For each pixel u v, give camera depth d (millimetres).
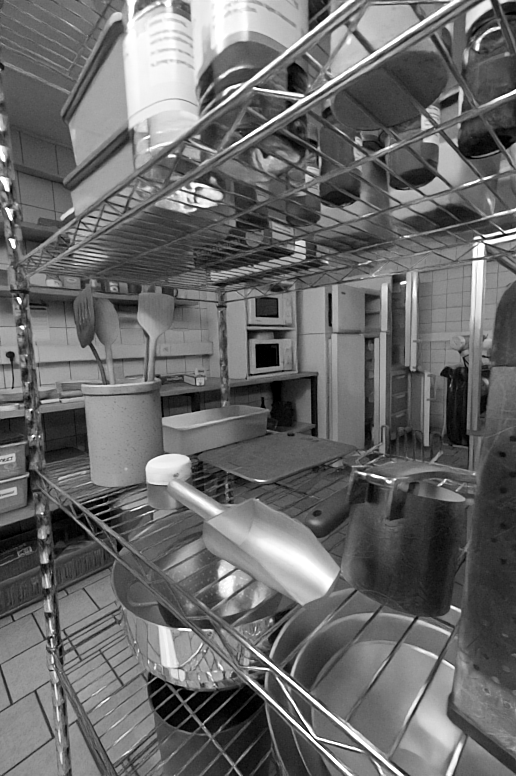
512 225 3451
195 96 321
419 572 259
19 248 629
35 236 1818
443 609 265
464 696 199
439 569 261
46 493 617
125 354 2241
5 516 1490
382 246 593
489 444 184
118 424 546
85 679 1218
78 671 1249
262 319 2571
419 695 219
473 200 428
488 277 3701
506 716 183
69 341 2057
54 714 723
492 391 183
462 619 199
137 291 2133
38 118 1704
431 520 261
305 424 2988
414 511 262
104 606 1553
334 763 210
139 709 1111
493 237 529
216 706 914
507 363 197
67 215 632
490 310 3717
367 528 280
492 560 185
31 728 1072
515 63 198
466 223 448
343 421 2983
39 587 1597
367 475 266
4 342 1841
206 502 387
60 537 2006
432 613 260
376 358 3266
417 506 262
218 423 746
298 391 3150
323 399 2970
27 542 1833
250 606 760
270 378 2550
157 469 469
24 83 1486
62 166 1916
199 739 642
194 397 2106
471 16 275
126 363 2303
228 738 654
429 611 260
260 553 361
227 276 766
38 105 1616
